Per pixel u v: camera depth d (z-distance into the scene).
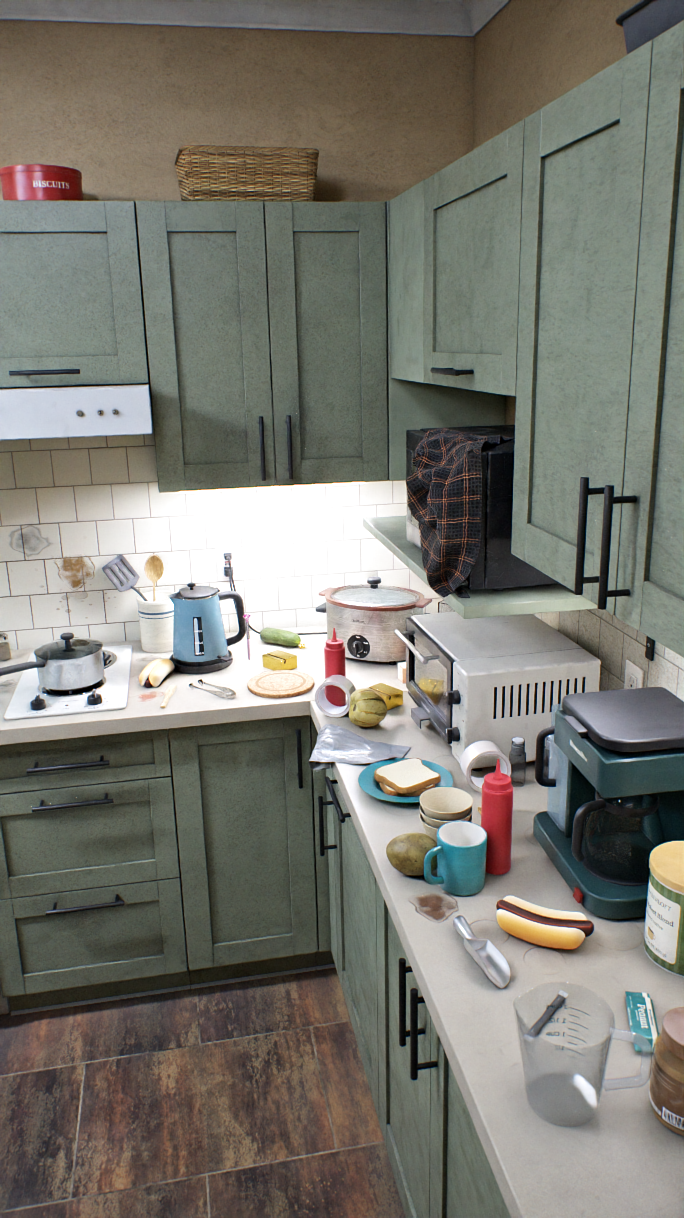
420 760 1.896
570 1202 0.965
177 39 2.399
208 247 2.253
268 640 2.738
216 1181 2.012
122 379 2.293
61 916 2.409
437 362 1.996
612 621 1.966
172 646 2.708
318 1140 2.109
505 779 1.523
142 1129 2.149
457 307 1.858
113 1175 2.032
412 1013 1.403
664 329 1.091
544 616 2.333
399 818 1.741
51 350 2.250
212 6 2.372
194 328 2.300
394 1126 1.883
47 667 2.347
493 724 1.871
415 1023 1.408
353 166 2.568
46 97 2.378
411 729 2.134
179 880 2.437
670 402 1.099
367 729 2.139
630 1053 1.162
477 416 2.496
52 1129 2.155
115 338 2.271
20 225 2.154
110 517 2.702
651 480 1.143
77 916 2.418
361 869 1.997
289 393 2.382
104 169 2.451
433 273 1.981
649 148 1.088
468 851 1.466
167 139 2.460
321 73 2.487
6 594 2.706
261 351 2.339
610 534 1.186
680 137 1.032
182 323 2.291
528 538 1.555
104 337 2.265
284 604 2.881
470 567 1.691
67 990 2.538
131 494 2.695
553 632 2.067
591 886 1.443
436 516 1.677
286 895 2.523
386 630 2.510
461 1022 1.221
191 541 2.768
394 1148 1.873
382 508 2.855
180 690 2.406
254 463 2.415
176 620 2.526
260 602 2.864
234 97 2.462
